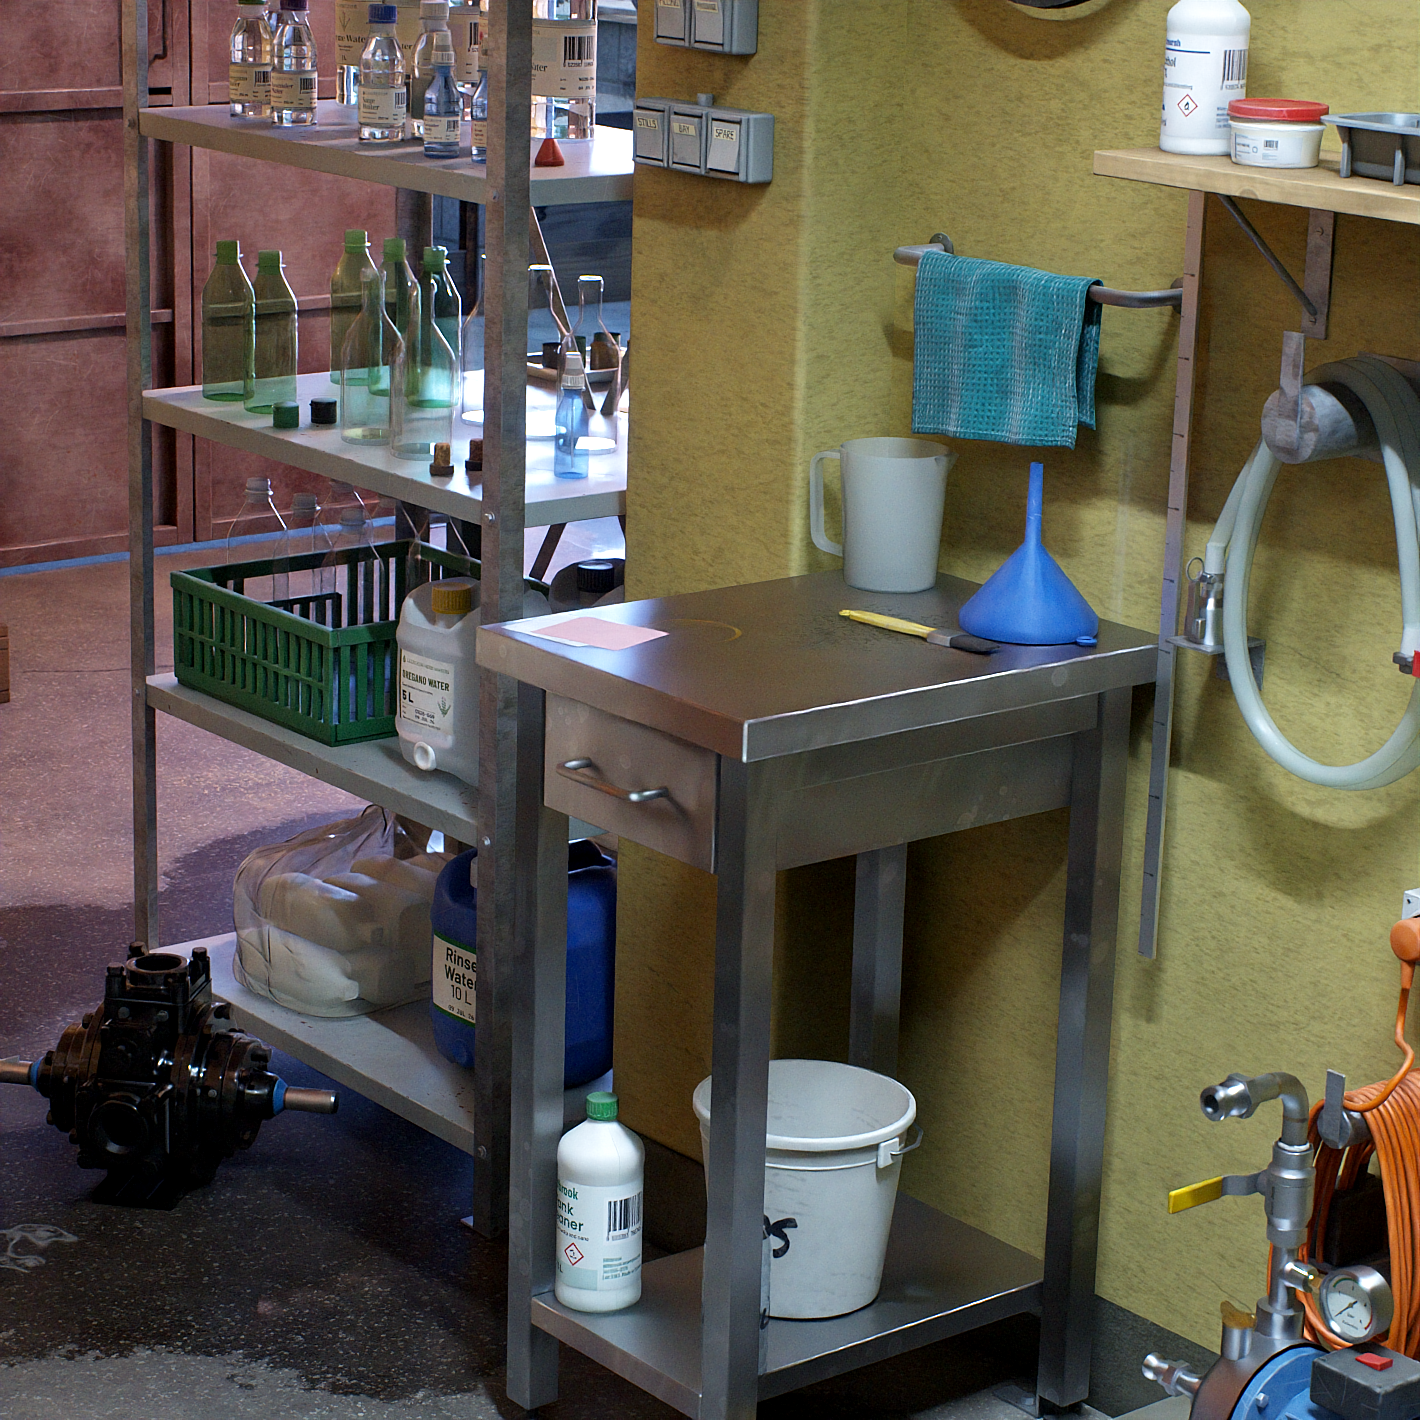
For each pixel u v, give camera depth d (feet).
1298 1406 10.319
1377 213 9.798
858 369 12.433
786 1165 11.671
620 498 13.342
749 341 12.453
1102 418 11.753
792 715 10.606
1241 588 11.375
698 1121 13.346
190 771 19.737
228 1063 13.938
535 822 11.583
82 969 16.564
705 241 12.564
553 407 14.921
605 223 36.211
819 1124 12.339
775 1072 12.308
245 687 15.116
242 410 14.654
